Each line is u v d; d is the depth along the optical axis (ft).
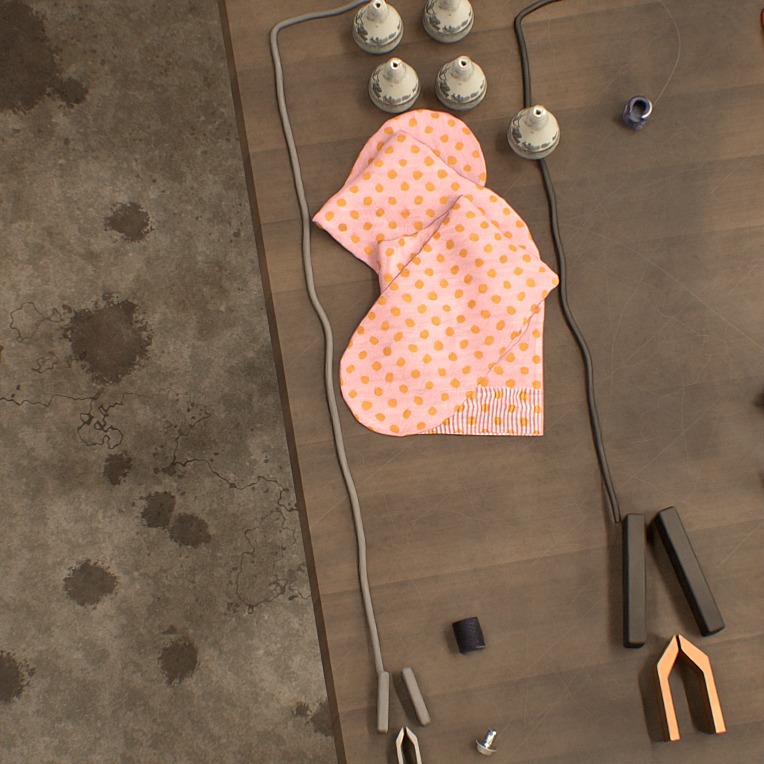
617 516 3.436
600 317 3.582
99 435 6.206
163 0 6.643
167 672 5.995
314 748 5.935
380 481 3.489
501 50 3.732
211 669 6.000
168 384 6.257
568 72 3.721
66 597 6.057
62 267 6.365
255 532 6.123
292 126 3.682
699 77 3.721
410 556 3.451
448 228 3.576
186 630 6.033
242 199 6.441
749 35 3.748
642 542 3.393
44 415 6.222
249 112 3.689
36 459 6.181
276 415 6.232
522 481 3.492
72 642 6.018
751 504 3.485
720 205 3.647
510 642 3.409
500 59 3.727
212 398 6.246
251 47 3.727
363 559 3.435
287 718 5.960
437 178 3.603
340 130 3.681
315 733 5.948
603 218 3.637
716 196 3.652
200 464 6.183
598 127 3.689
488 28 3.745
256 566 6.093
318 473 3.491
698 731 3.370
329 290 3.590
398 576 3.440
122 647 6.015
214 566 6.091
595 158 3.671
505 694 3.384
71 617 6.040
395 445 3.508
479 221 3.567
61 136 6.496
